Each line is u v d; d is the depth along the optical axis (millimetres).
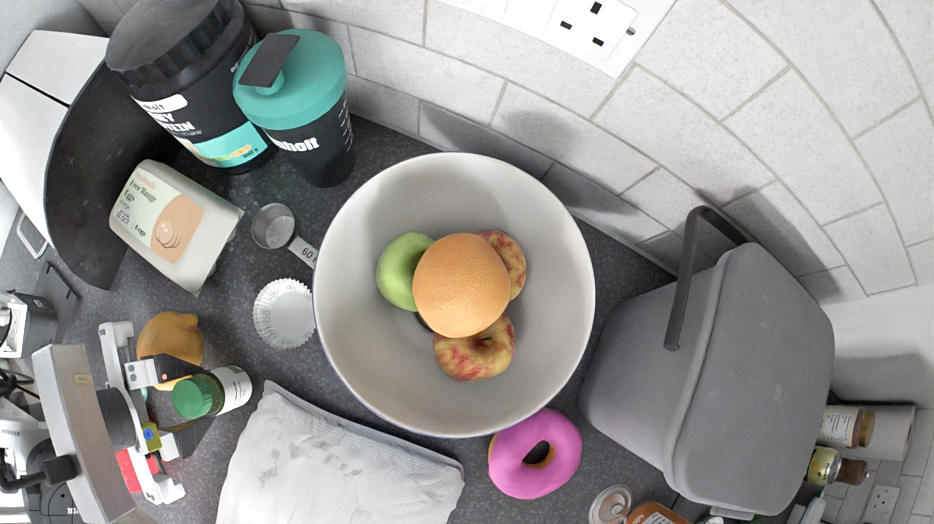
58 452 96
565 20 166
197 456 330
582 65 200
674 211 279
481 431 263
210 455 331
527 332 328
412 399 300
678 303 209
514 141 325
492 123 315
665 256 357
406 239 296
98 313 360
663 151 225
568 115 253
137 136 318
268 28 306
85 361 125
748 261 172
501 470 300
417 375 320
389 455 317
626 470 329
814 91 91
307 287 370
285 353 357
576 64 202
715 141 181
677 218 285
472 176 330
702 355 174
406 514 299
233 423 340
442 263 239
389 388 301
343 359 287
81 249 297
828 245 158
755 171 174
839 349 241
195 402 245
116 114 274
